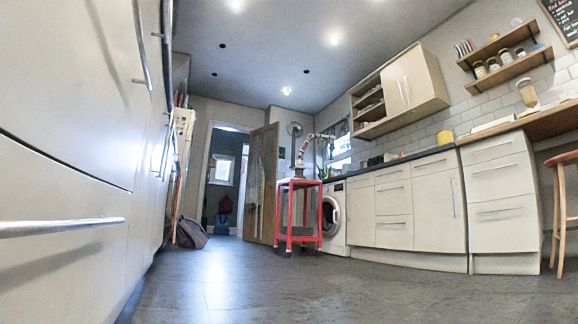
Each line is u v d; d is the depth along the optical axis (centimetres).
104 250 33.4
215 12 209.9
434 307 70.1
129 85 38.7
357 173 217.3
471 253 106.2
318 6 201.1
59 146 17.9
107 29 22.9
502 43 124.0
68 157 20.2
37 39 10.7
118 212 42.4
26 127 11.9
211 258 180.6
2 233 6.5
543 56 92.4
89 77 22.0
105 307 30.6
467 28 164.8
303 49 266.7
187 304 76.6
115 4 22.4
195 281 109.8
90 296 24.9
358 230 203.8
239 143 492.5
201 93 375.3
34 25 9.7
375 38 236.0
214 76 326.9
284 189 375.2
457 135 175.5
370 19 209.7
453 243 116.8
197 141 361.8
